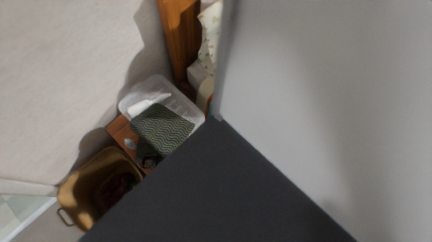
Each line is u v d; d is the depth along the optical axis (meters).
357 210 0.548
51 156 1.101
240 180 0.733
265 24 0.355
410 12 0.214
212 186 0.724
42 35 0.690
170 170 0.740
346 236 0.680
